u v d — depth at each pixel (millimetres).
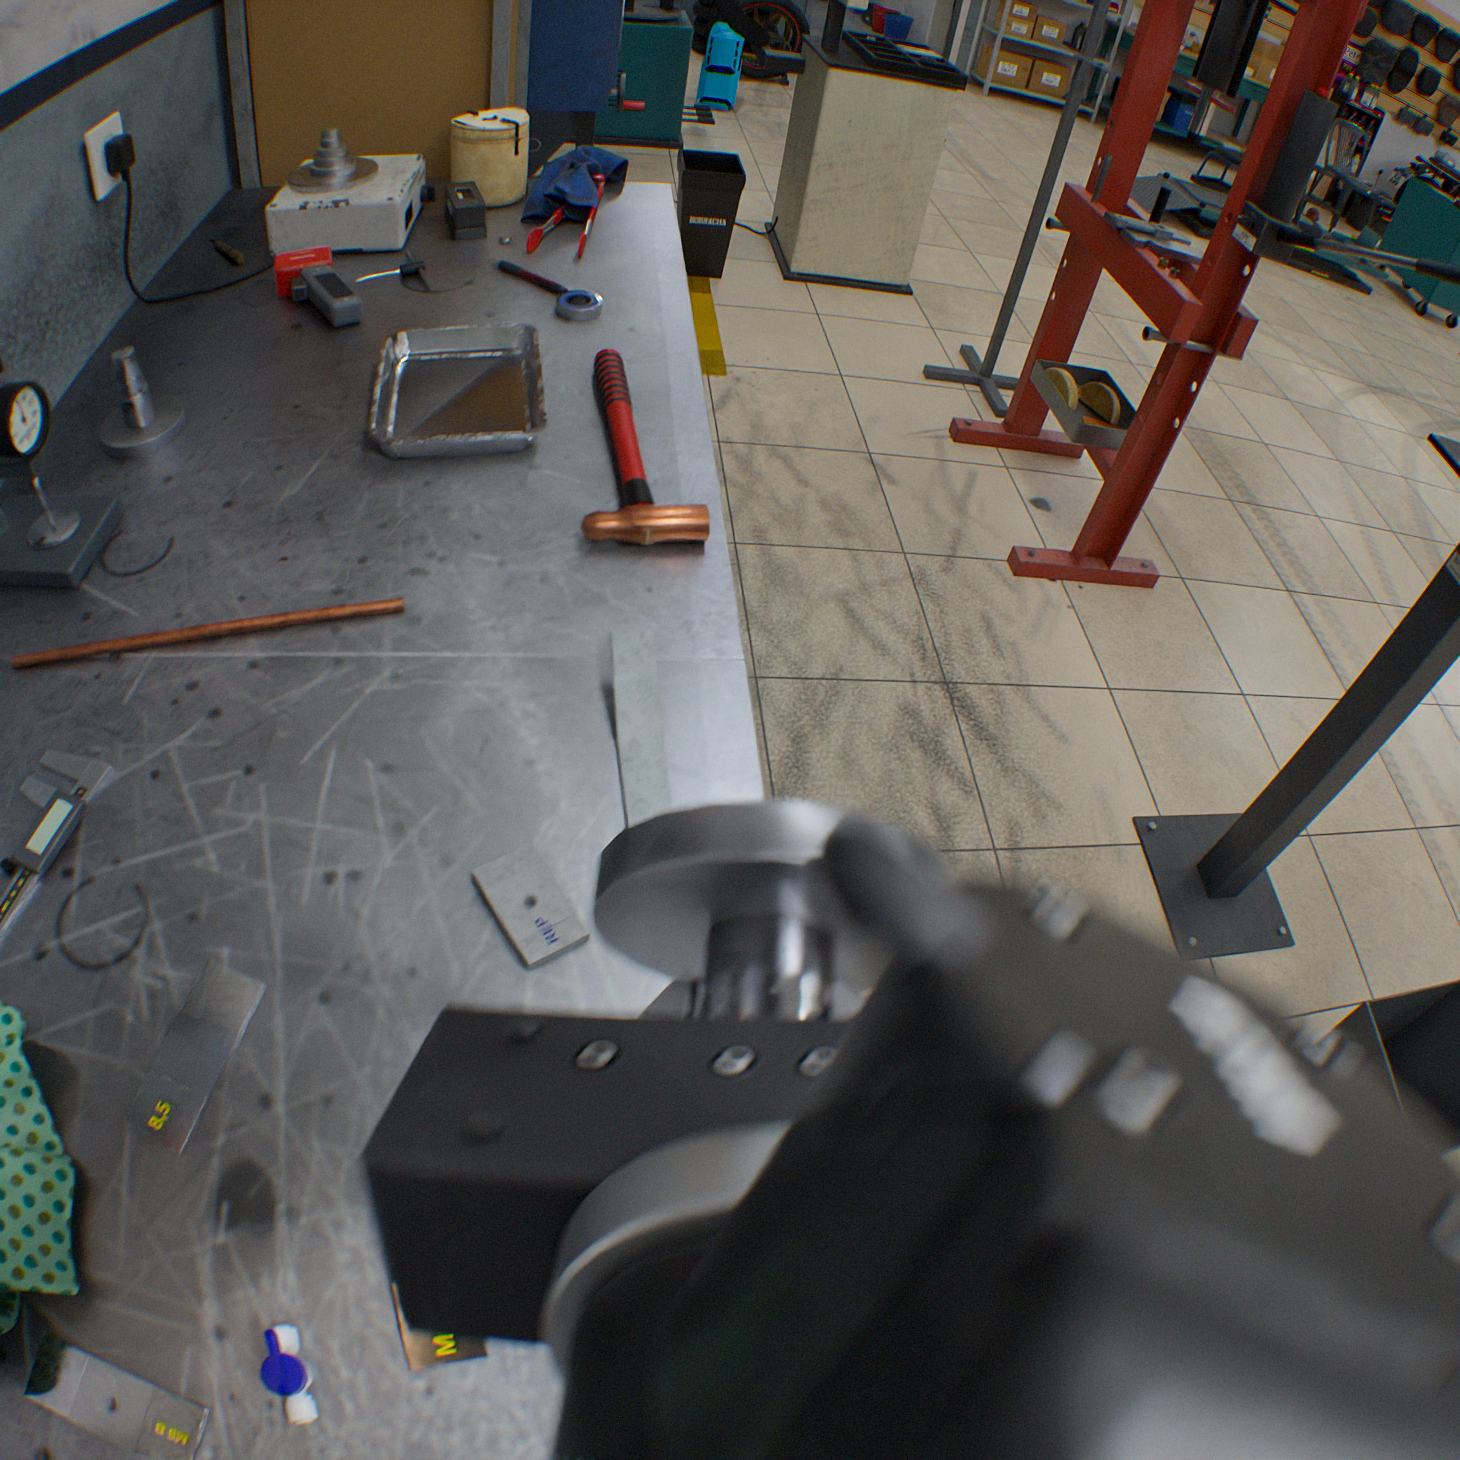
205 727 598
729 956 216
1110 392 2158
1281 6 1272
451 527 747
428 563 718
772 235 3317
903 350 2876
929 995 57
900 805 1759
